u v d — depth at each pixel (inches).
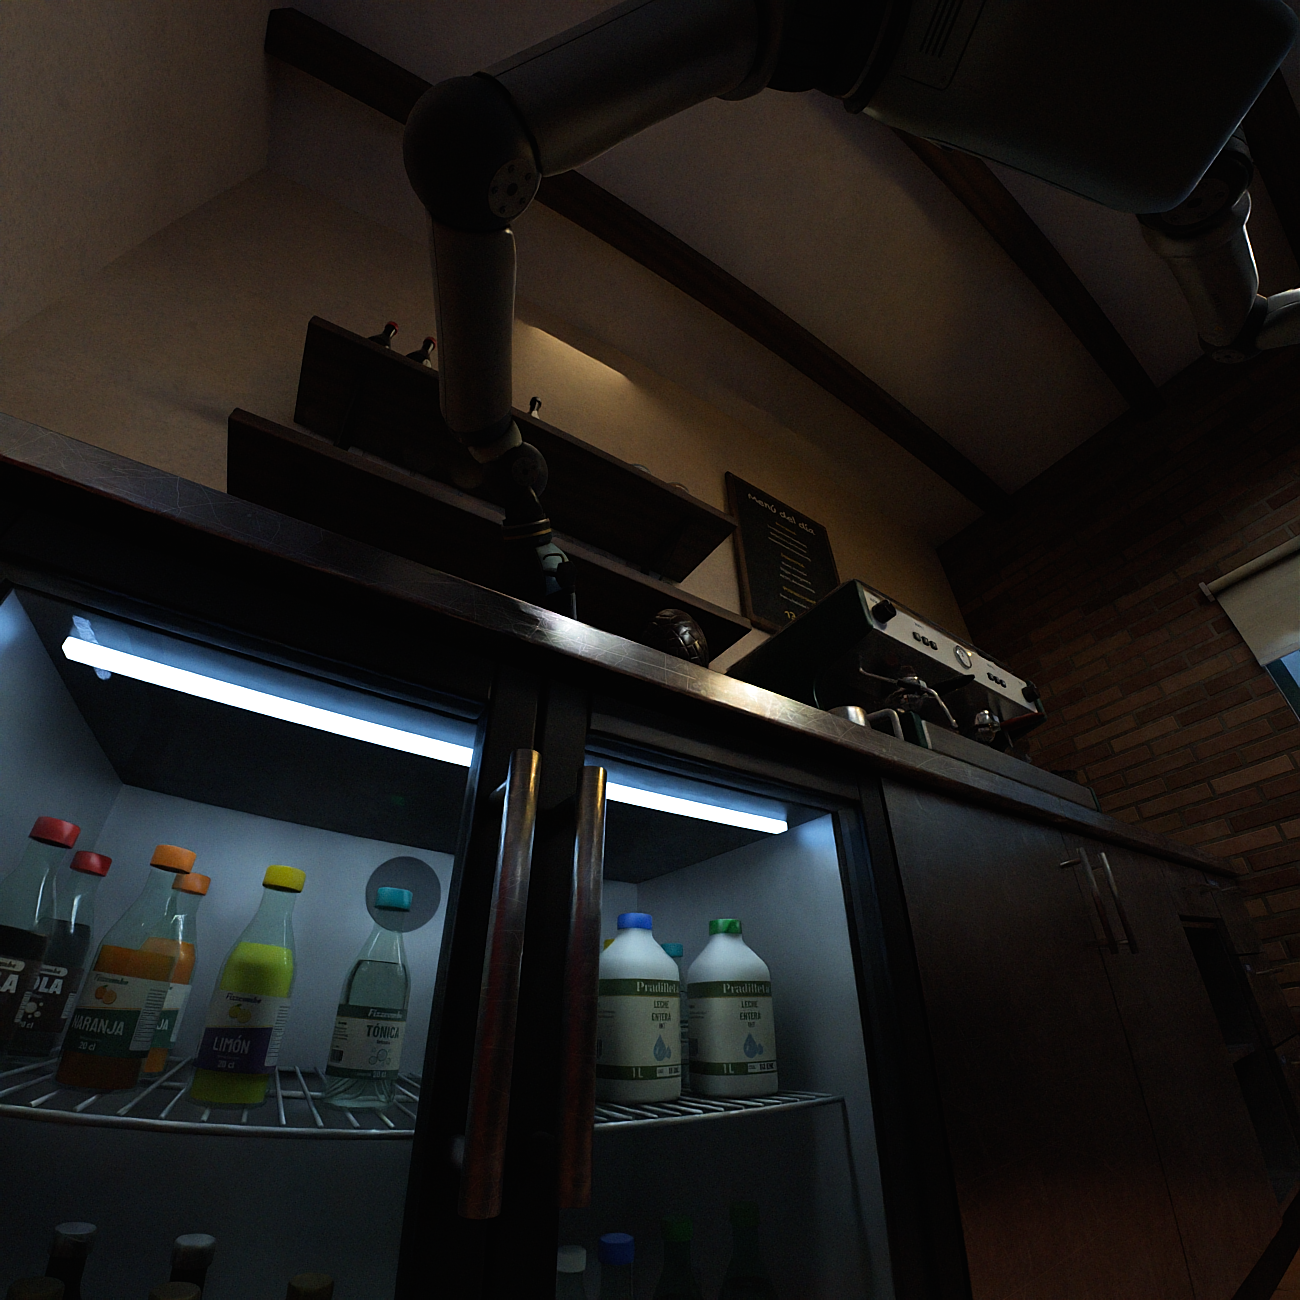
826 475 103.90
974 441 96.20
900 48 15.47
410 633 18.08
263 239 54.83
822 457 100.57
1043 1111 21.87
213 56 41.94
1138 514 83.04
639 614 46.78
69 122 31.08
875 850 24.30
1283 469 66.05
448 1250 10.27
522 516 25.30
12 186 29.19
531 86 12.78
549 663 19.48
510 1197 11.40
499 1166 9.92
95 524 13.80
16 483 12.47
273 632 15.05
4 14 22.40
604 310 79.37
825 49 16.38
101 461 13.27
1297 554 62.33
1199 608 72.05
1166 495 79.74
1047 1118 21.78
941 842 27.39
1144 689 75.92
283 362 48.23
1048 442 95.33
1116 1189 21.86
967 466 95.57
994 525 107.33
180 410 40.18
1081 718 82.92
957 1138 18.73
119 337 39.91
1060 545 93.98
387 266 64.27
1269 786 59.40
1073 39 12.03
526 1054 13.26
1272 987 49.88
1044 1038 24.37
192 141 45.56
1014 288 73.85
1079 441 94.66
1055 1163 20.67
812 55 16.47
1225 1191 26.84
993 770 37.47
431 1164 11.00
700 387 89.73
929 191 64.58
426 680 16.99
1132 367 77.24
